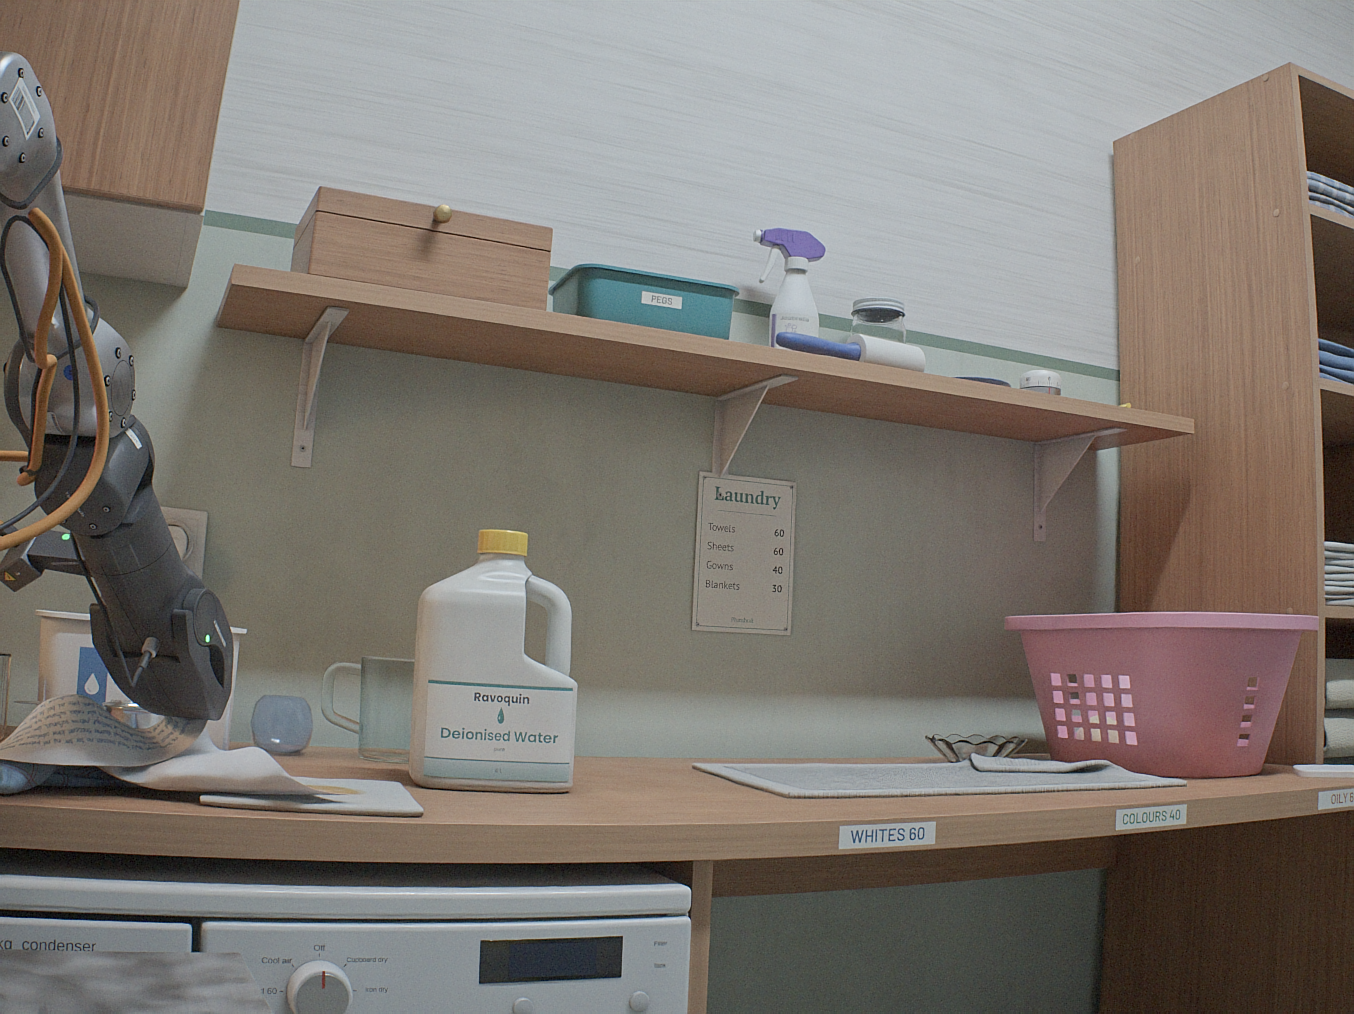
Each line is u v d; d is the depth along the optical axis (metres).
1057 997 1.864
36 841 0.782
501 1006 0.899
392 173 1.579
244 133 1.499
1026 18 2.113
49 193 0.673
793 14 1.892
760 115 1.839
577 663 1.601
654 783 1.290
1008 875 1.792
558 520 1.617
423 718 1.122
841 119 1.903
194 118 1.168
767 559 1.739
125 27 1.147
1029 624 1.670
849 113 1.912
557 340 1.456
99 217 1.186
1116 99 2.183
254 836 0.851
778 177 1.838
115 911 0.791
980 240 1.991
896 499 1.850
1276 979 1.574
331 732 1.449
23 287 0.702
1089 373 2.056
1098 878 1.929
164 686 0.908
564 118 1.698
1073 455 1.908
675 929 0.970
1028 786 1.321
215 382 1.445
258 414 1.464
